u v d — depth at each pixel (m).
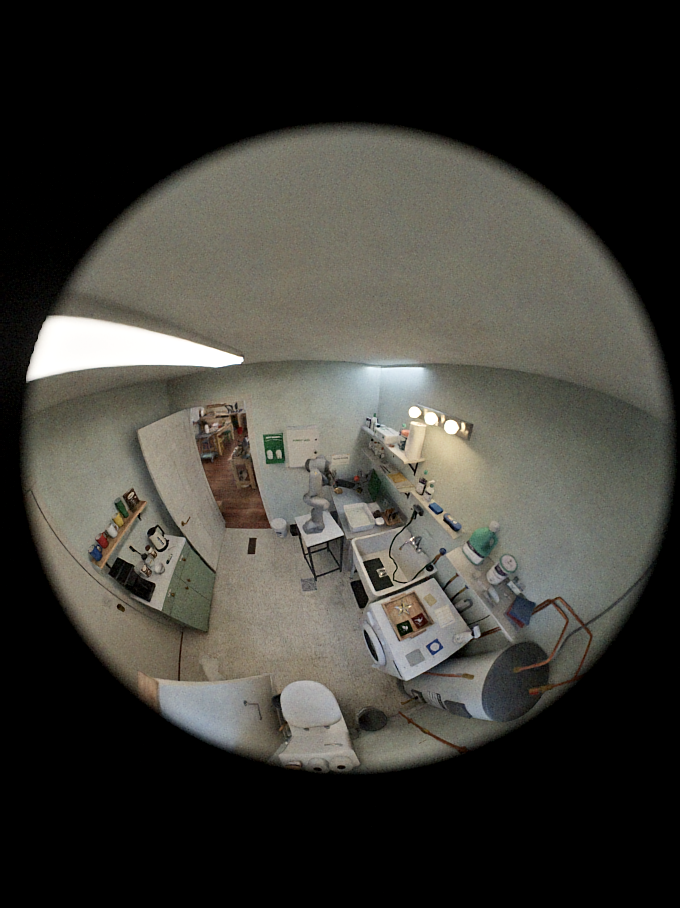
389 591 0.923
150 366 0.429
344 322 0.483
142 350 0.142
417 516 1.431
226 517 2.389
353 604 1.392
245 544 1.990
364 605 1.376
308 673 0.535
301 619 1.141
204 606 0.788
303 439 1.871
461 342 0.460
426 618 0.661
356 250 0.125
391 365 1.701
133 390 0.636
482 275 0.104
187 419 1.421
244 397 1.612
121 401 0.504
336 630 1.060
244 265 0.121
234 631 0.761
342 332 0.615
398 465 1.755
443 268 0.127
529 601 0.250
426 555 1.213
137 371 0.384
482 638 0.390
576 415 0.235
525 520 0.476
